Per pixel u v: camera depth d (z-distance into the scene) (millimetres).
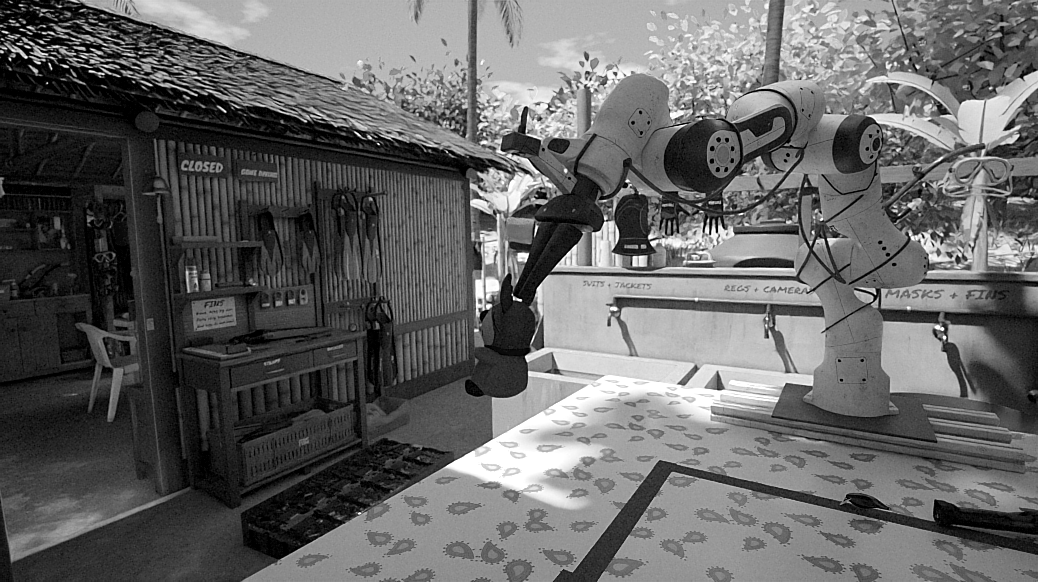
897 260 999
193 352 2589
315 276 3380
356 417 3252
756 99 801
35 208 5276
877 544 696
